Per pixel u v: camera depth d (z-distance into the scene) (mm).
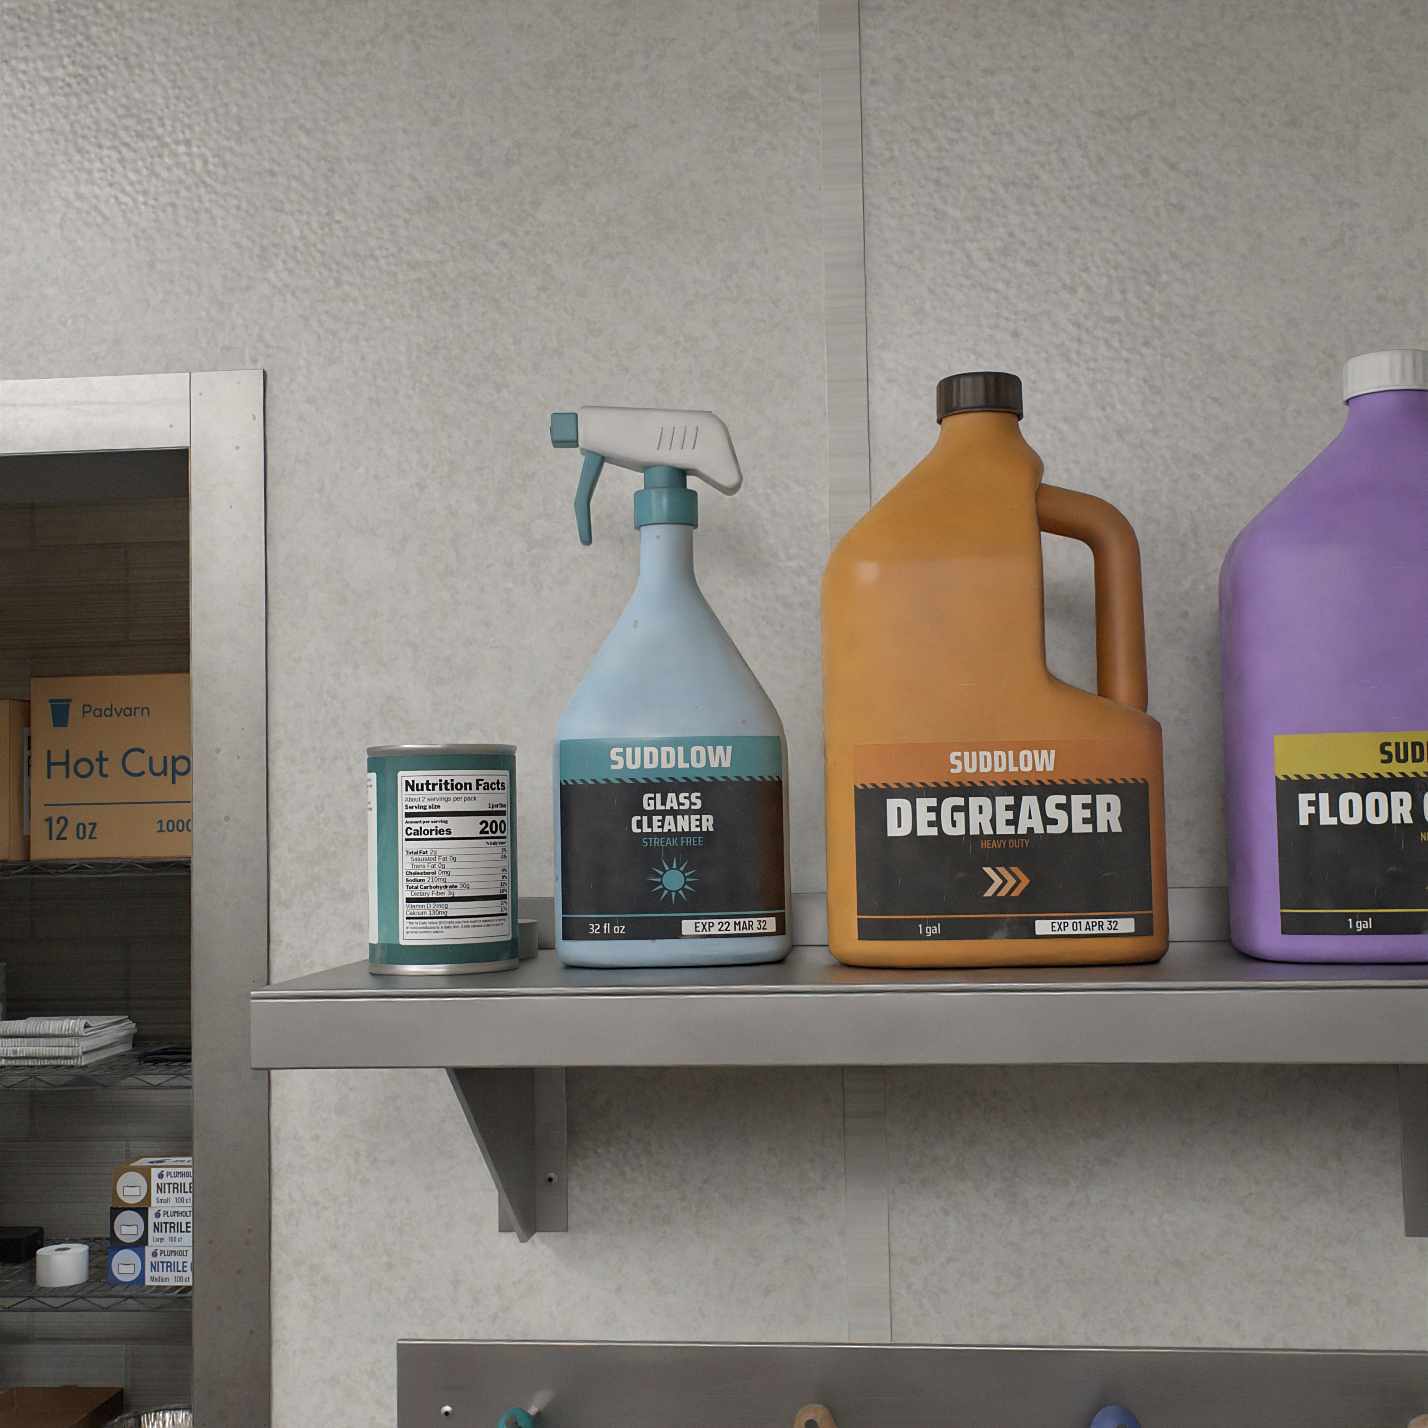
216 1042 1088
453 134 1103
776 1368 1041
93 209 1125
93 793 3419
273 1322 1078
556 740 938
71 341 1122
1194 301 1052
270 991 843
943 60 1075
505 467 1090
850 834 891
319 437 1103
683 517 943
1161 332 1053
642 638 932
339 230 1108
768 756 929
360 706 1092
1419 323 1039
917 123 1074
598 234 1091
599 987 828
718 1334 1051
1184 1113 1030
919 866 877
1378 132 1046
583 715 928
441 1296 1068
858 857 887
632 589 1078
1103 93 1064
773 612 1069
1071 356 1058
